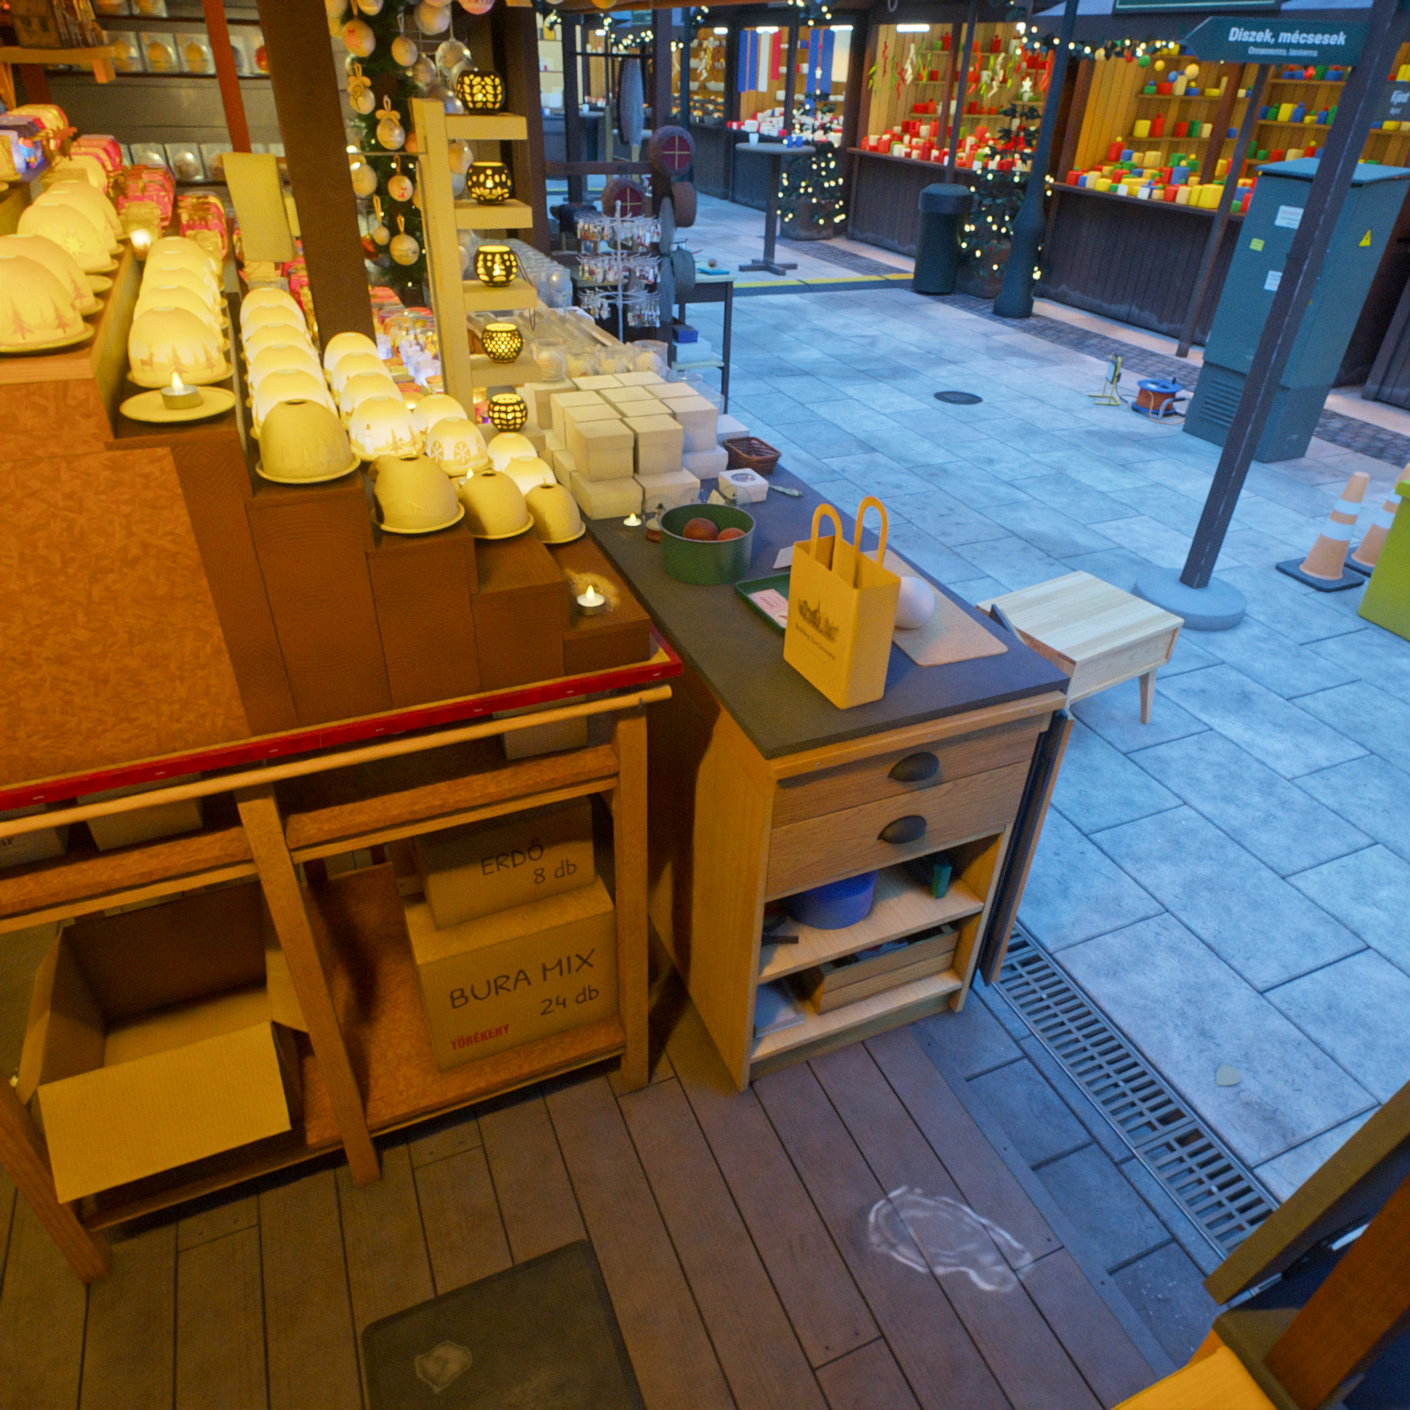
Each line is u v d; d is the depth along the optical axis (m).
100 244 1.257
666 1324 1.641
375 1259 1.715
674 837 2.059
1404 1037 2.184
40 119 2.414
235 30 3.801
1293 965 2.350
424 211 1.915
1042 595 3.102
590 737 1.576
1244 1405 0.776
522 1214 1.789
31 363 0.934
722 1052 2.049
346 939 2.093
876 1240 1.769
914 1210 1.819
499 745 1.550
